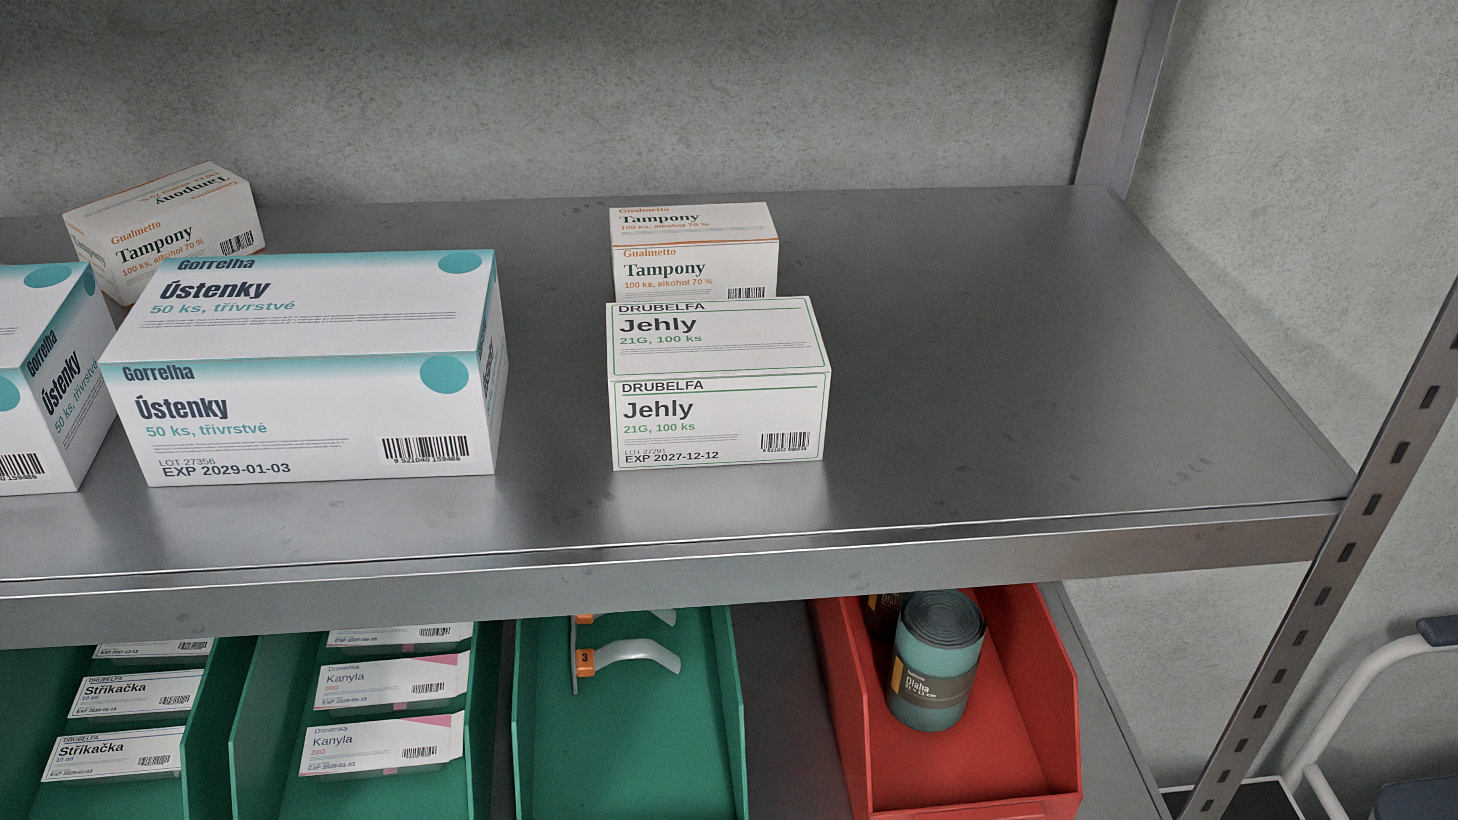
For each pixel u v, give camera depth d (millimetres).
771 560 559
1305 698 1496
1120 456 624
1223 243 992
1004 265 797
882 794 863
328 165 843
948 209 866
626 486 590
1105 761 897
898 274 782
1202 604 1330
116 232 689
